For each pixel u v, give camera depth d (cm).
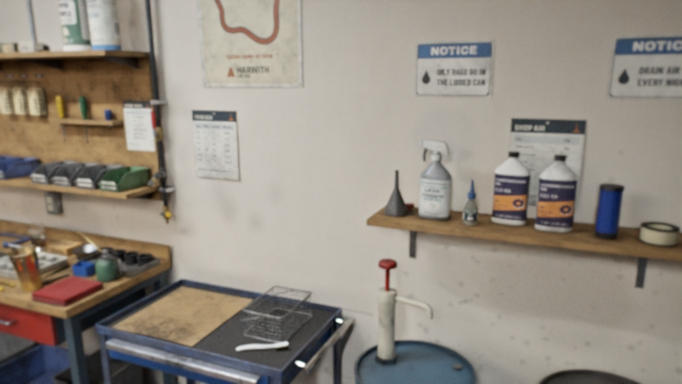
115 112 221.6
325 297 206.1
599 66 150.5
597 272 163.4
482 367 186.1
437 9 164.8
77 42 200.5
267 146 201.0
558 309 170.8
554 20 152.4
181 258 231.8
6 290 199.7
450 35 165.0
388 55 174.3
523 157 164.0
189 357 172.9
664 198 151.5
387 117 179.3
